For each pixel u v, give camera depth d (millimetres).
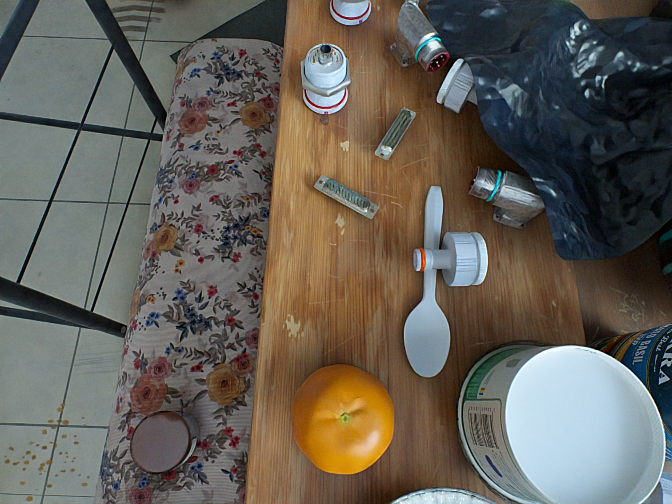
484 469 259
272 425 294
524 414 230
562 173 338
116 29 761
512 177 313
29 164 1300
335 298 323
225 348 695
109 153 1317
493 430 231
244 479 651
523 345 288
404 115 363
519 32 383
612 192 357
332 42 403
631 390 234
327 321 318
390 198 351
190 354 688
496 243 340
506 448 220
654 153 343
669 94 377
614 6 470
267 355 309
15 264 1197
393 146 355
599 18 464
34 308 668
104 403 1083
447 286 328
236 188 791
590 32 386
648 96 392
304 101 381
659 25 406
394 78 391
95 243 1221
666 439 256
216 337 699
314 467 286
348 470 251
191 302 716
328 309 321
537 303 324
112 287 1180
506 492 259
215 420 658
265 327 316
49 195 1268
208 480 631
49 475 1028
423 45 357
